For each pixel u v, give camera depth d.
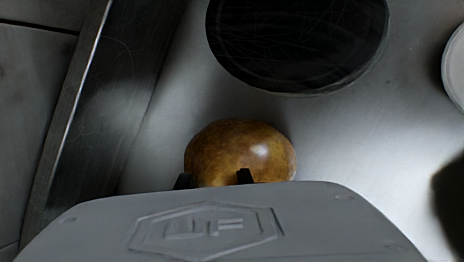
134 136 0.316
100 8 0.212
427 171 0.262
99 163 0.285
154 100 0.311
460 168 0.256
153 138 0.317
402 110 0.261
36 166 0.260
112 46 0.231
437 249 0.267
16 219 0.265
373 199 0.275
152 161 0.320
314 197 0.116
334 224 0.094
